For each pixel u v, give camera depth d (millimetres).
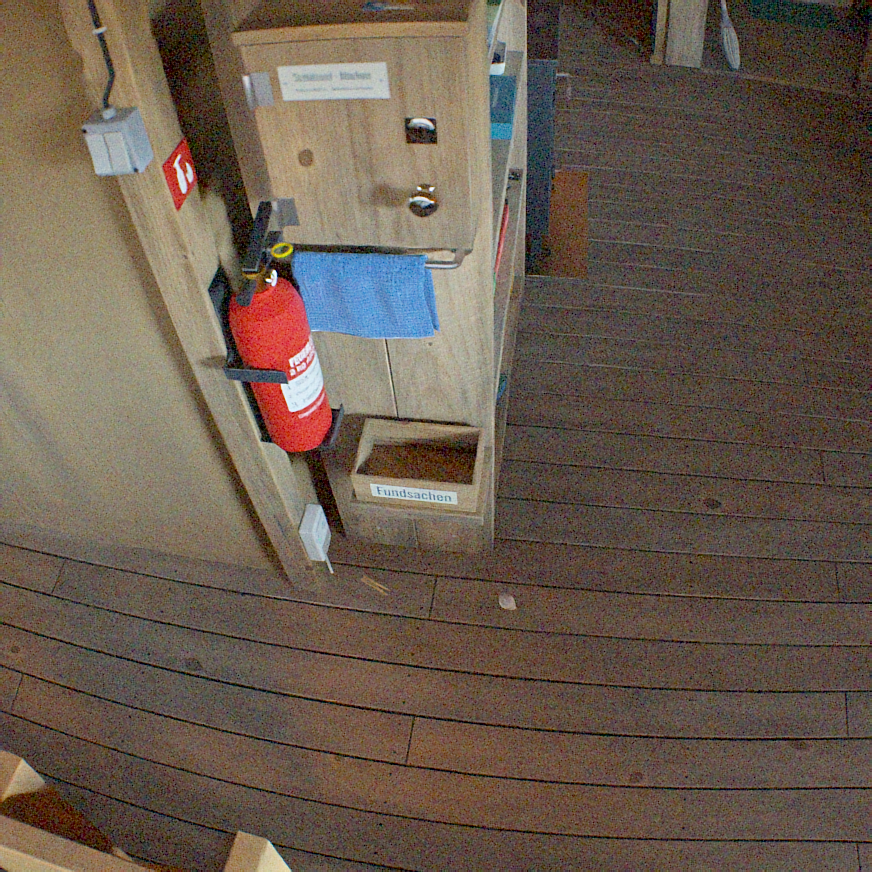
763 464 1802
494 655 1557
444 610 1632
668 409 1933
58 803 708
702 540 1686
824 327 2086
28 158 862
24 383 1269
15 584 1719
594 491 1796
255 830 1335
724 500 1748
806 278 2226
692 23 3017
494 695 1500
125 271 1007
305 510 1487
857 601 1540
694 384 1980
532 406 1970
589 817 1317
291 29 636
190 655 1590
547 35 1885
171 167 830
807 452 1812
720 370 2005
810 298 2167
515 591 1648
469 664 1548
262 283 977
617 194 2536
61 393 1289
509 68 1543
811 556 1627
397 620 1623
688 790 1327
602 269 2290
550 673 1521
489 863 1274
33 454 1517
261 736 1467
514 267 2136
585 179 2597
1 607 1674
